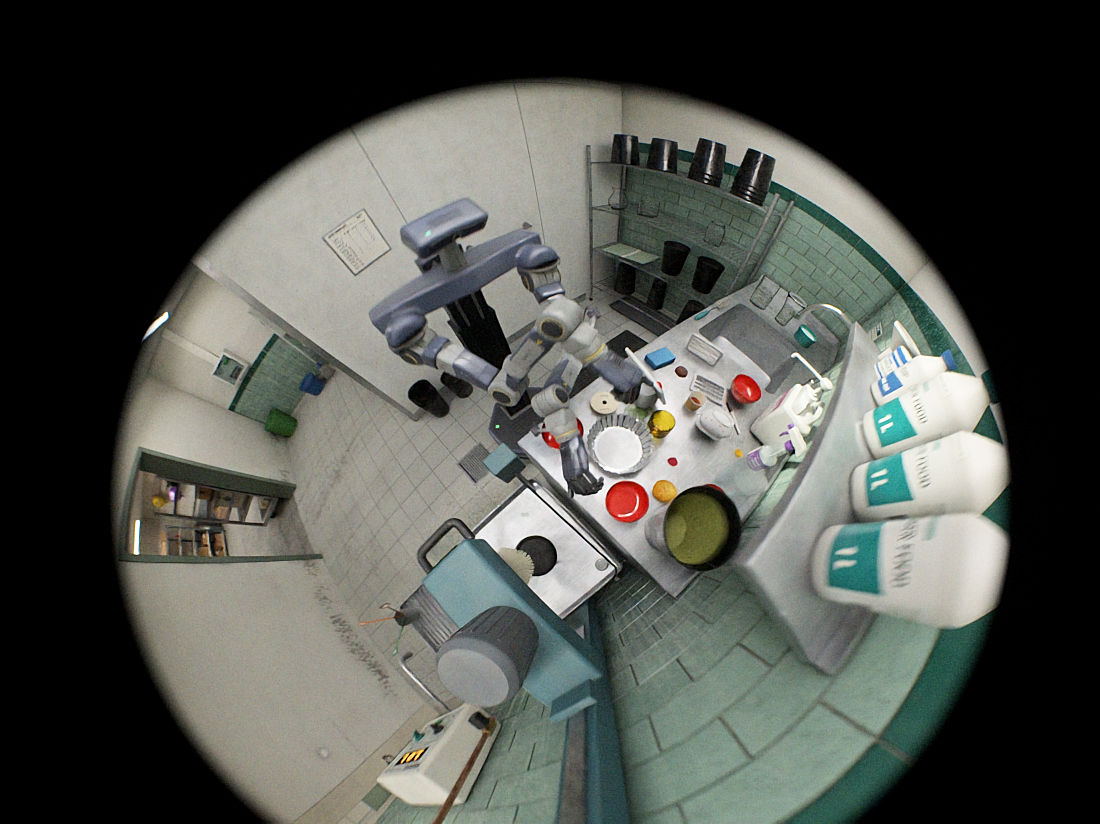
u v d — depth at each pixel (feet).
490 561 1.492
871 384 0.584
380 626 5.371
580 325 1.200
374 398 6.288
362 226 1.115
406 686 4.979
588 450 2.512
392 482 5.815
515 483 5.524
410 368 4.465
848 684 0.290
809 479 0.589
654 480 2.422
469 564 1.433
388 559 5.572
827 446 0.592
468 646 0.860
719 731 0.590
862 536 0.363
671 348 2.595
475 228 0.922
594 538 3.546
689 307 4.235
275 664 2.146
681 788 0.411
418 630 3.817
